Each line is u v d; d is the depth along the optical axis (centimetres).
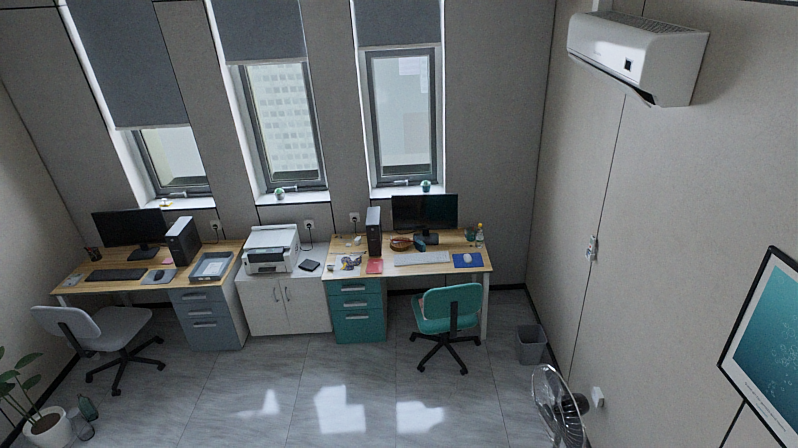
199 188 390.3
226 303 348.2
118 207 374.0
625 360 229.4
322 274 354.8
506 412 313.2
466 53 317.1
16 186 326.8
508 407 316.6
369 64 340.1
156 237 367.9
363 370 351.6
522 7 302.7
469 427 304.6
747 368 143.6
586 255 265.8
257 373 354.4
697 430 173.1
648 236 200.7
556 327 338.7
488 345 367.8
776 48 127.5
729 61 145.8
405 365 353.9
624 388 232.3
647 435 211.4
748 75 138.2
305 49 320.3
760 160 135.2
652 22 180.0
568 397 200.9
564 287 315.8
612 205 234.5
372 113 359.6
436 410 317.3
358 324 361.8
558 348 336.7
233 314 360.0
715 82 152.8
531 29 309.9
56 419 304.6
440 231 385.3
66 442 308.2
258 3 304.9
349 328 363.8
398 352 366.0
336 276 336.9
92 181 361.3
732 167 146.9
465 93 331.6
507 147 354.3
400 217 364.2
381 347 371.7
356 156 355.3
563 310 320.6
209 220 382.3
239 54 321.1
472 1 300.1
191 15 300.7
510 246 403.2
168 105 338.7
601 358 259.1
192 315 352.8
